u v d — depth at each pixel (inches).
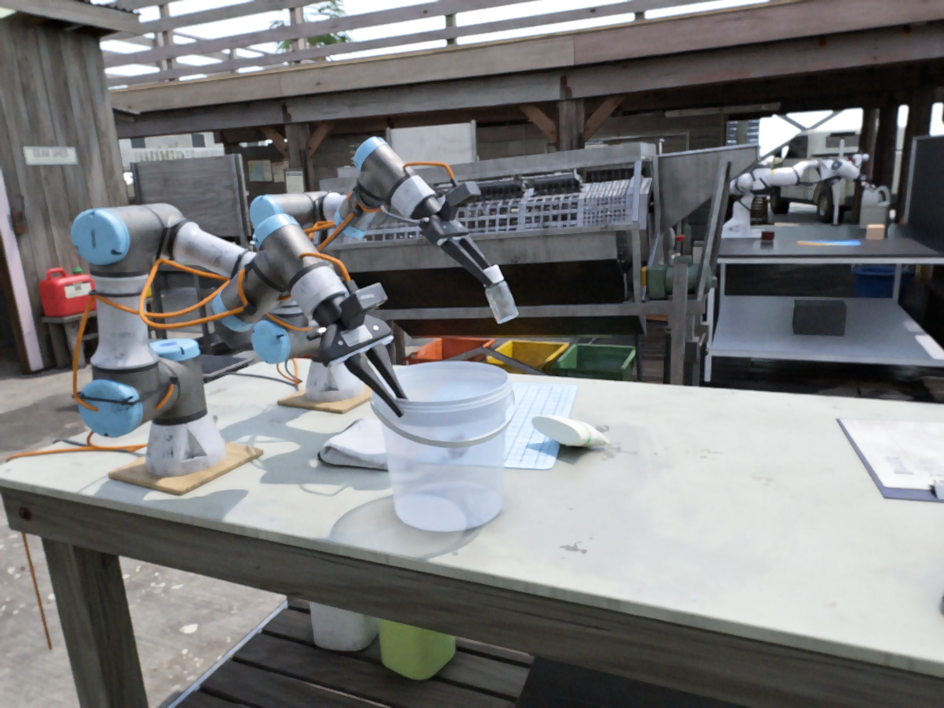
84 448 50.43
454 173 131.78
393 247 136.30
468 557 33.91
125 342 38.78
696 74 228.51
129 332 38.76
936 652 25.87
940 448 43.00
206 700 58.11
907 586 29.88
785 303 210.64
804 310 171.03
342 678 59.85
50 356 213.79
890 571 31.01
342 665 61.45
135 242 37.59
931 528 34.35
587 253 121.23
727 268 343.50
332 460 45.55
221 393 62.86
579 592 30.84
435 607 34.72
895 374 166.99
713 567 32.02
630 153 118.16
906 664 25.95
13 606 91.07
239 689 59.18
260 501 41.06
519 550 34.30
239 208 164.03
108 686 51.86
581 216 125.16
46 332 212.15
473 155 258.34
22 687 75.95
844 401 52.60
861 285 227.77
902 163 290.50
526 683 45.68
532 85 250.53
